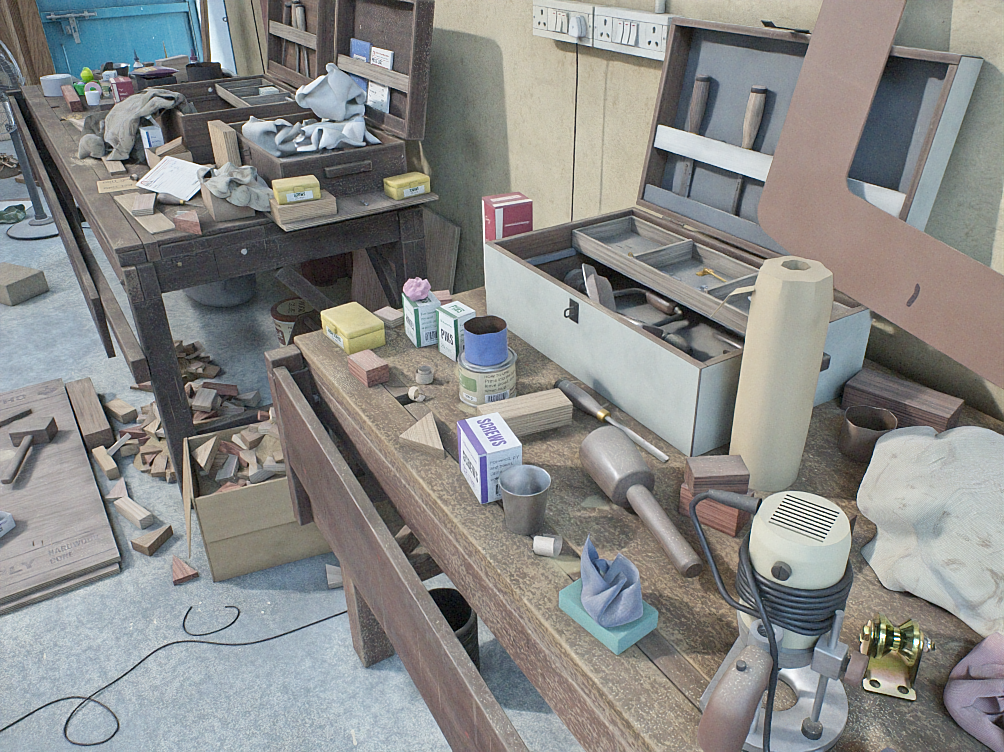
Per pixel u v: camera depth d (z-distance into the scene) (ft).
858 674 2.515
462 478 4.130
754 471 3.943
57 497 8.431
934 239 4.166
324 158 7.693
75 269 9.846
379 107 8.704
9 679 6.607
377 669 6.584
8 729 6.206
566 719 3.407
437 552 4.236
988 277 3.991
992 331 4.000
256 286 13.231
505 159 8.251
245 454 7.409
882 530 3.592
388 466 4.549
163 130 10.064
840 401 4.652
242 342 11.554
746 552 2.635
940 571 3.339
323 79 8.363
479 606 3.924
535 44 7.283
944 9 4.206
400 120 8.133
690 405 4.096
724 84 5.416
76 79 13.366
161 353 7.549
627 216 5.953
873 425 4.285
